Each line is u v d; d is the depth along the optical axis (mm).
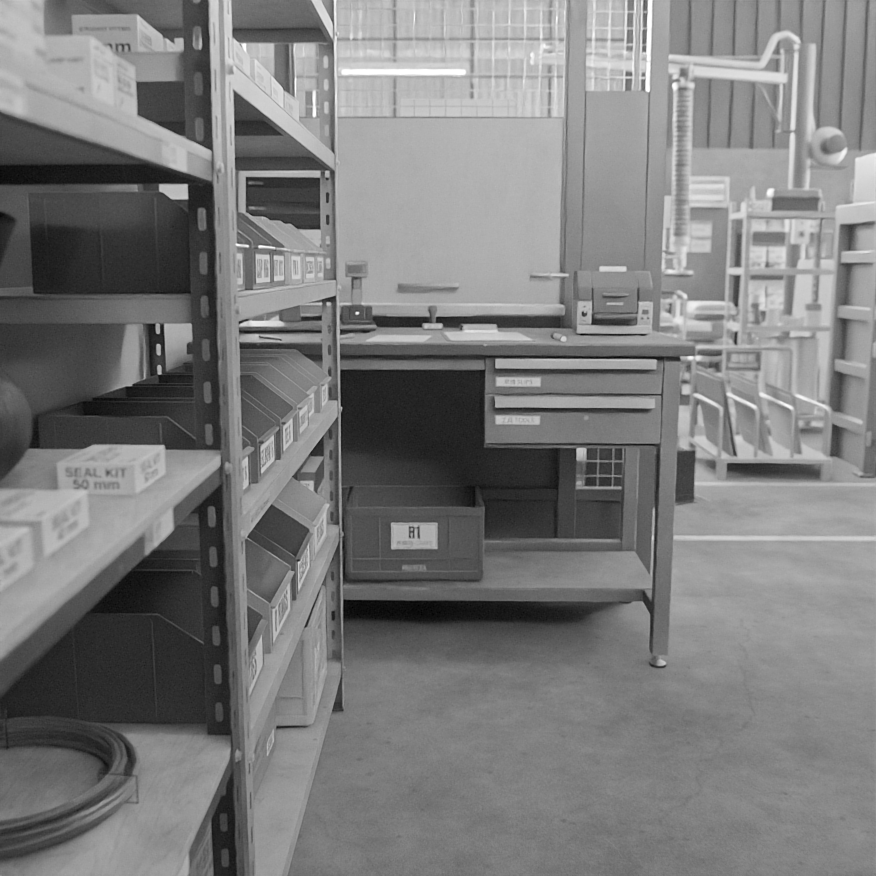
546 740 2379
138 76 1191
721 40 11606
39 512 787
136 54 1187
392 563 2982
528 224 3290
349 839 1962
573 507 3467
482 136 3246
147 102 1540
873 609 3287
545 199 3276
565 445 2727
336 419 2454
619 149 3274
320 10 2055
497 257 3308
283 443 1710
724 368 5874
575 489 3457
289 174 3063
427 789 2154
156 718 1406
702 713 2523
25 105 637
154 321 1238
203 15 1145
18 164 1156
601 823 2021
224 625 1263
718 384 5271
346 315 3052
